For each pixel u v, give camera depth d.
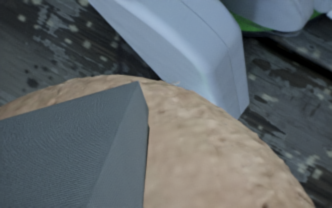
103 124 0.055
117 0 0.186
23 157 0.053
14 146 0.057
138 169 0.055
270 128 0.386
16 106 0.081
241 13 0.232
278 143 0.386
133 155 0.055
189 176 0.066
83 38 0.389
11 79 0.395
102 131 0.053
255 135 0.073
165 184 0.066
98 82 0.078
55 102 0.077
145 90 0.075
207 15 0.189
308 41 0.378
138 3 0.184
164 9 0.184
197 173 0.066
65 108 0.066
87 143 0.051
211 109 0.073
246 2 0.216
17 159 0.053
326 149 0.384
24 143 0.057
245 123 0.387
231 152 0.068
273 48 0.383
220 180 0.066
